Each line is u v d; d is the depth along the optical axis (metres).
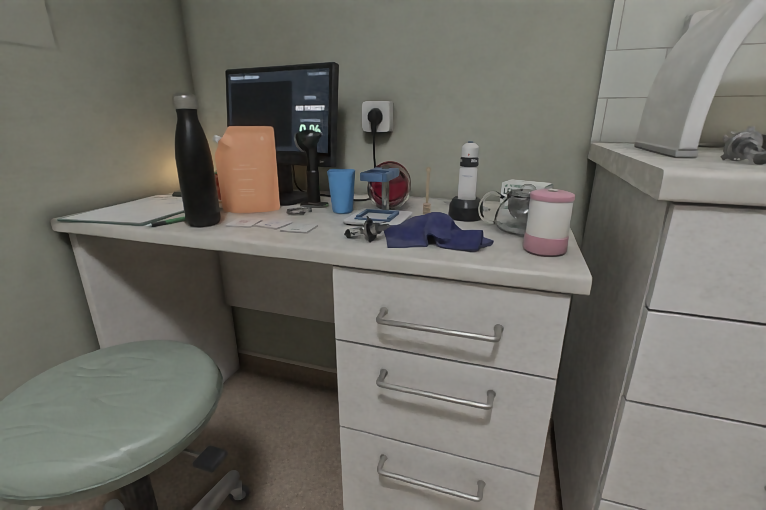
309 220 0.886
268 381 1.518
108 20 0.994
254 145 0.918
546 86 0.960
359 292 0.711
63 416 0.592
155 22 1.118
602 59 0.908
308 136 0.950
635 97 0.903
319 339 1.437
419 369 0.723
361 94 1.107
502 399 0.688
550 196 0.621
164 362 0.723
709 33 0.589
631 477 0.614
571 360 1.005
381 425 0.795
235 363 1.563
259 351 1.553
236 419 1.327
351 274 0.704
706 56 0.559
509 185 0.911
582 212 1.024
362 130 1.139
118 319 1.062
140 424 0.584
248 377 1.541
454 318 0.667
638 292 0.568
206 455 0.635
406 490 0.831
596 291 0.821
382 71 1.070
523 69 0.964
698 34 0.637
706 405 0.543
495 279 0.613
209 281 1.377
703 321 0.511
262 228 0.822
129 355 0.744
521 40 0.946
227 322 1.491
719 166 0.491
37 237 0.894
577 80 0.936
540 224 0.641
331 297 1.306
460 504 0.796
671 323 0.524
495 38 0.962
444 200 1.096
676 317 0.520
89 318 1.027
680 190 0.465
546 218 0.633
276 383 1.506
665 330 0.529
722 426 0.546
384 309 0.703
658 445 0.583
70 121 0.934
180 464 1.155
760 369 0.508
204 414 0.646
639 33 0.864
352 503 0.897
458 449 0.753
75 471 0.521
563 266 0.611
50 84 0.887
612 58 0.893
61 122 0.916
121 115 1.052
